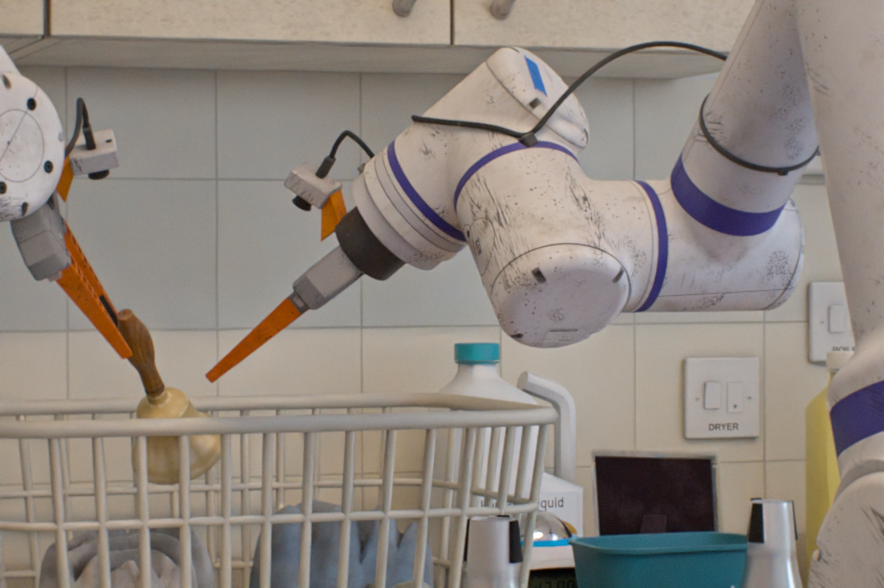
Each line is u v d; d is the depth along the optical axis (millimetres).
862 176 1385
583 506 2731
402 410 2665
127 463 2573
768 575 2255
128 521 2113
